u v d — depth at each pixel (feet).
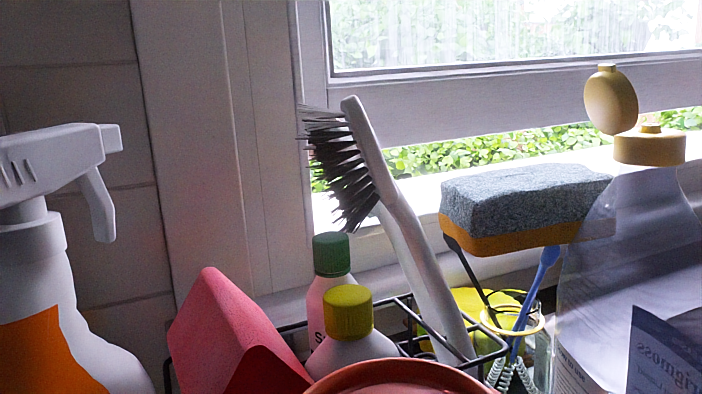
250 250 1.532
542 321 1.252
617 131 0.817
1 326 0.757
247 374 0.811
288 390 0.854
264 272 1.564
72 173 0.841
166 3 1.256
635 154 0.831
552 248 1.066
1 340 0.755
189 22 1.287
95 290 1.355
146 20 1.245
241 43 1.404
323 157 1.024
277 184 1.527
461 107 1.904
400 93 1.785
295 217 1.572
